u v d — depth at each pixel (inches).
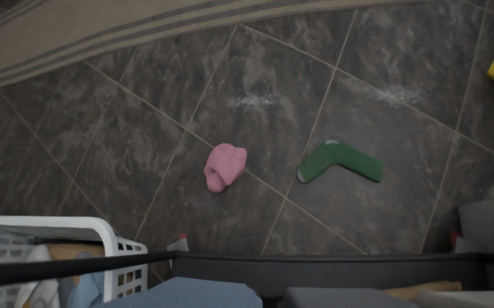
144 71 38.03
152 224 31.82
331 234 24.96
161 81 36.48
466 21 24.53
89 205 35.79
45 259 29.92
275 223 27.13
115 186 34.97
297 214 26.58
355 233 24.18
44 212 38.65
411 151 23.93
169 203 31.72
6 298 29.44
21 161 43.64
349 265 19.92
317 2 31.18
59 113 42.70
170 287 15.21
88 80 41.97
